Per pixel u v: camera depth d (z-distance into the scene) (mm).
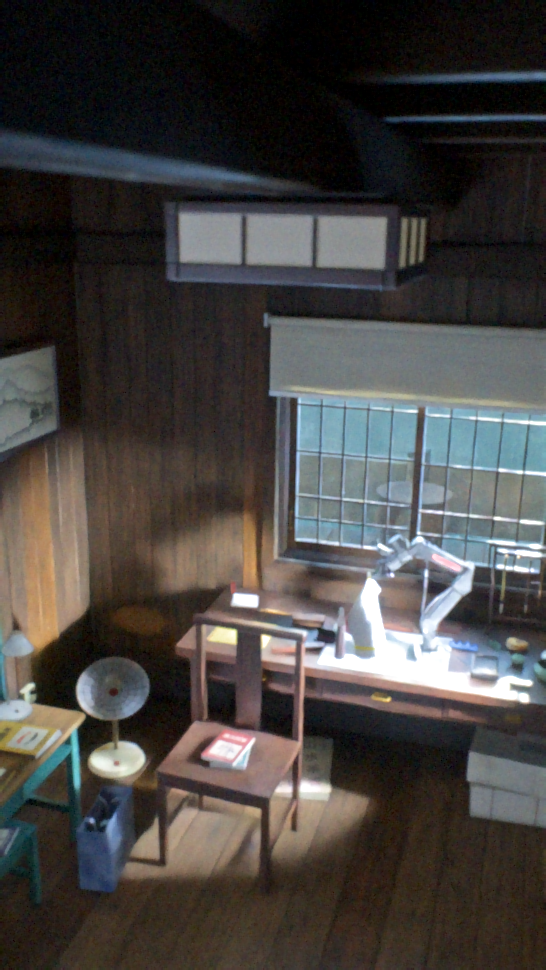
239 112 1122
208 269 1700
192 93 972
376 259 1616
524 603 4221
